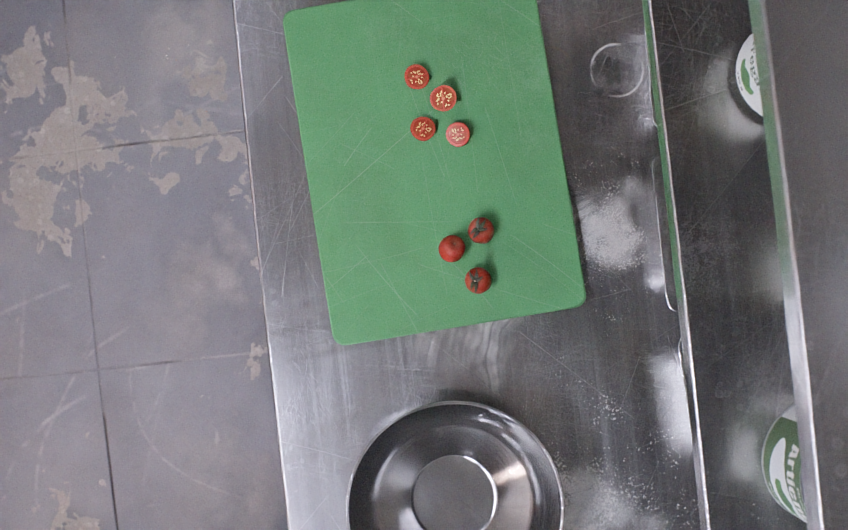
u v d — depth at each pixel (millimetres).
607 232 1578
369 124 1563
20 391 2455
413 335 1576
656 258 1578
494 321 1577
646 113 1581
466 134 1551
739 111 1060
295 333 1577
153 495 2451
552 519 1497
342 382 1575
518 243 1560
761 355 1056
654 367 1575
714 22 1061
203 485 2451
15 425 2454
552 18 1584
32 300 2458
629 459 1573
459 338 1576
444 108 1550
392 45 1565
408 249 1560
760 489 1054
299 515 1572
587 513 1572
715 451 1055
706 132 1060
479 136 1563
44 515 2450
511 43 1565
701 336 1057
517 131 1563
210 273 2459
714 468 1055
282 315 1577
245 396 2454
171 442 2453
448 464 1567
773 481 1023
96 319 2457
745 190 1059
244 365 2456
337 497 1573
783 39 720
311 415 1575
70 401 2454
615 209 1579
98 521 2450
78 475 2452
